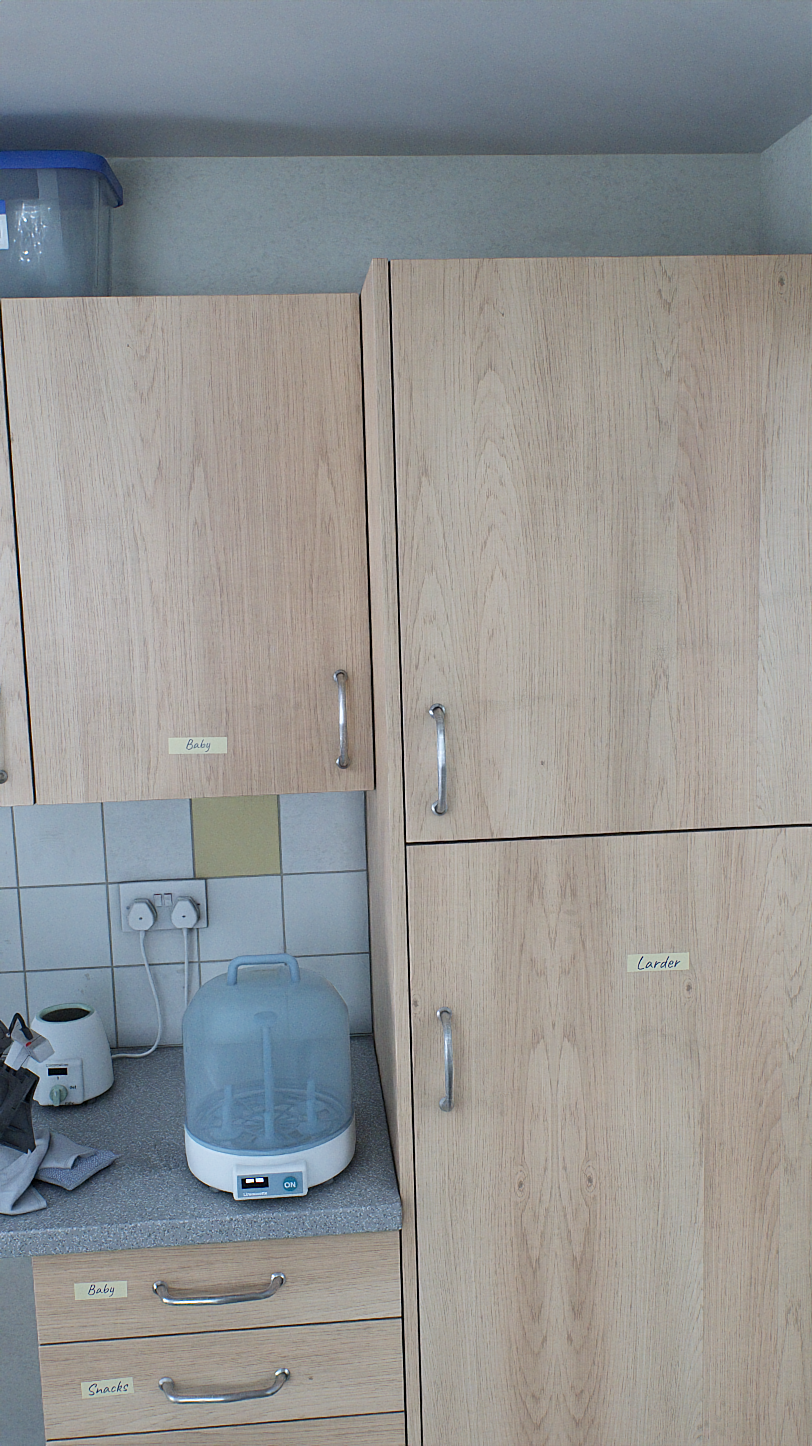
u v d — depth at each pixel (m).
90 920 2.341
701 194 2.246
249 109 1.920
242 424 1.926
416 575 1.725
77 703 1.966
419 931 1.798
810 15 1.607
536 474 1.719
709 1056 1.862
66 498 1.921
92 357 1.894
